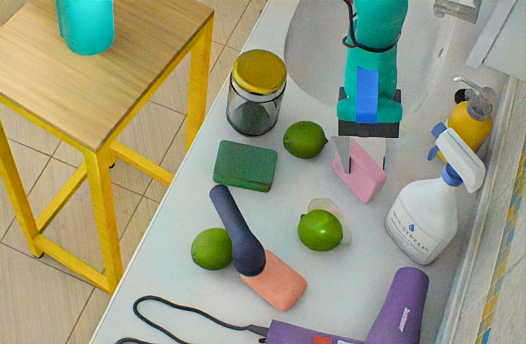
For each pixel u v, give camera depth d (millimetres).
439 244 1105
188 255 1145
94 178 1317
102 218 1454
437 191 1043
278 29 1384
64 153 2171
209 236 1101
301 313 1120
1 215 2051
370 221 1209
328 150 1267
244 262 1074
